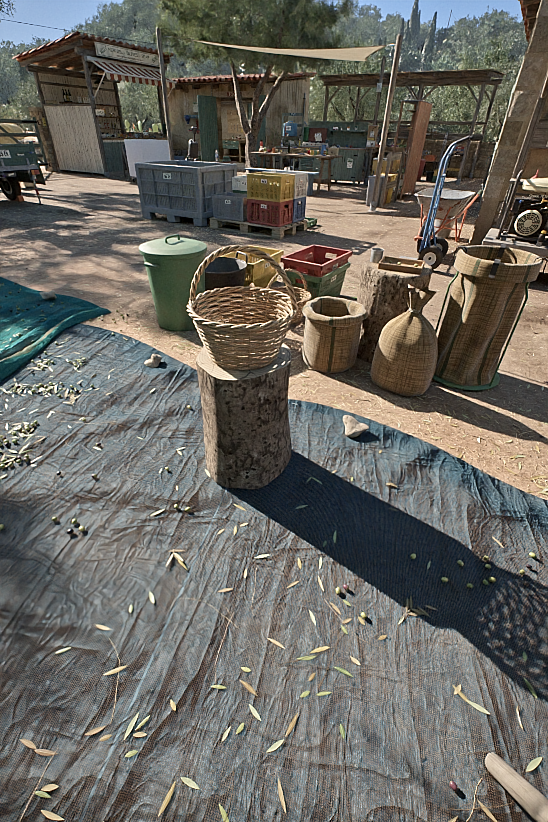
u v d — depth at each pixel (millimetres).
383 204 8009
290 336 2784
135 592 1223
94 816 828
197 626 1144
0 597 1204
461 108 22278
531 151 4432
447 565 1325
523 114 4310
